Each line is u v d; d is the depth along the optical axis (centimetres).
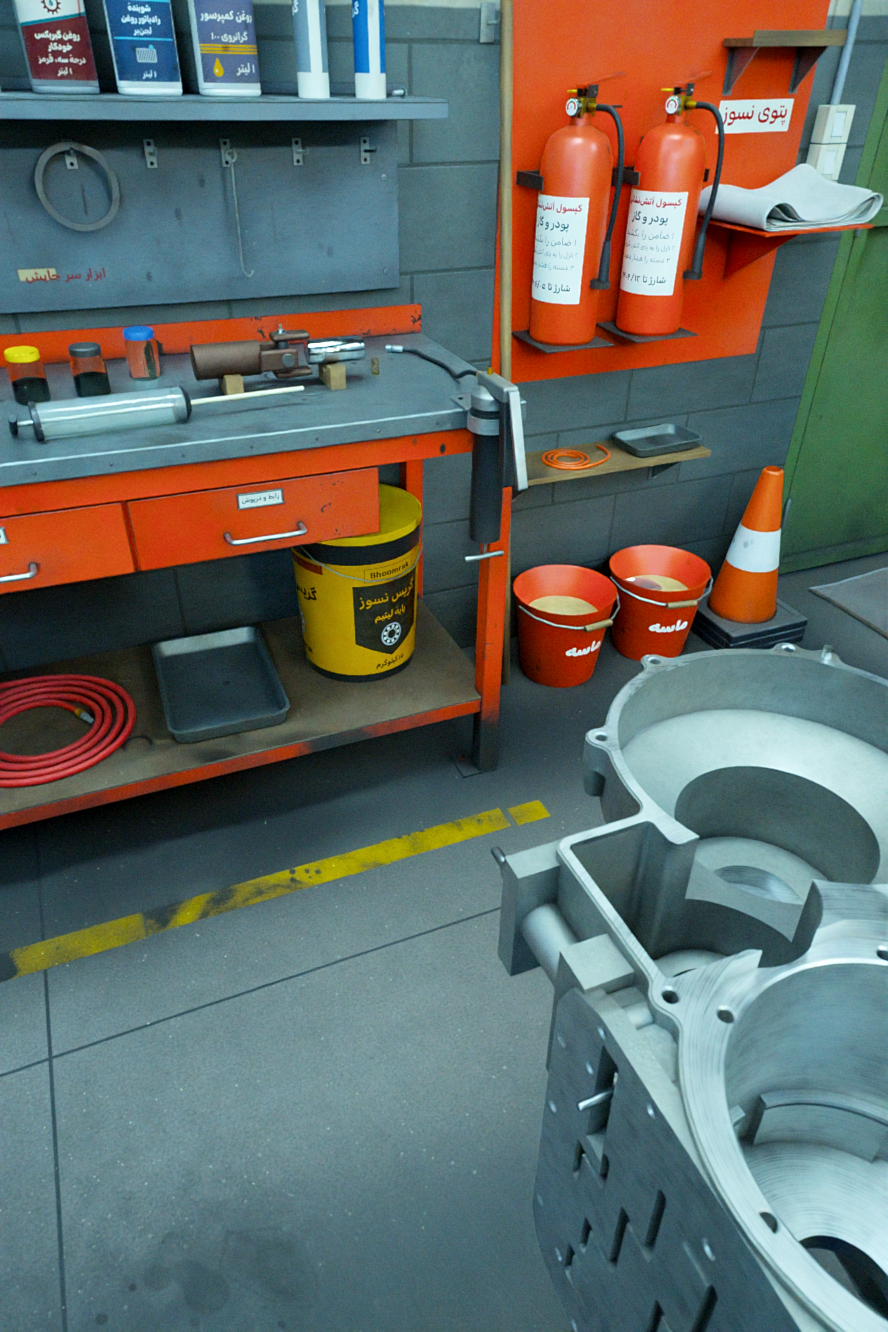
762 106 208.1
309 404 160.7
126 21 143.1
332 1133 141.9
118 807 201.9
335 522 163.4
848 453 283.0
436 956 169.4
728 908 56.9
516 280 206.4
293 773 212.0
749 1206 36.5
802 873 71.1
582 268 193.4
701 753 70.3
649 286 203.7
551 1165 55.6
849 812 66.9
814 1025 51.4
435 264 197.8
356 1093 147.2
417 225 192.1
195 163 168.1
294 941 172.0
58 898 180.3
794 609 278.3
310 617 198.8
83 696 196.7
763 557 248.0
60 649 210.7
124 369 176.1
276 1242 129.3
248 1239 129.6
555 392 226.0
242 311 187.4
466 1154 139.5
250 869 186.9
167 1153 139.3
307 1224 131.2
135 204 167.8
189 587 215.0
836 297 244.8
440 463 223.8
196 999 161.4
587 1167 50.1
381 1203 133.6
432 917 177.0
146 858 189.3
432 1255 128.1
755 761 70.3
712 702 72.5
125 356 182.2
